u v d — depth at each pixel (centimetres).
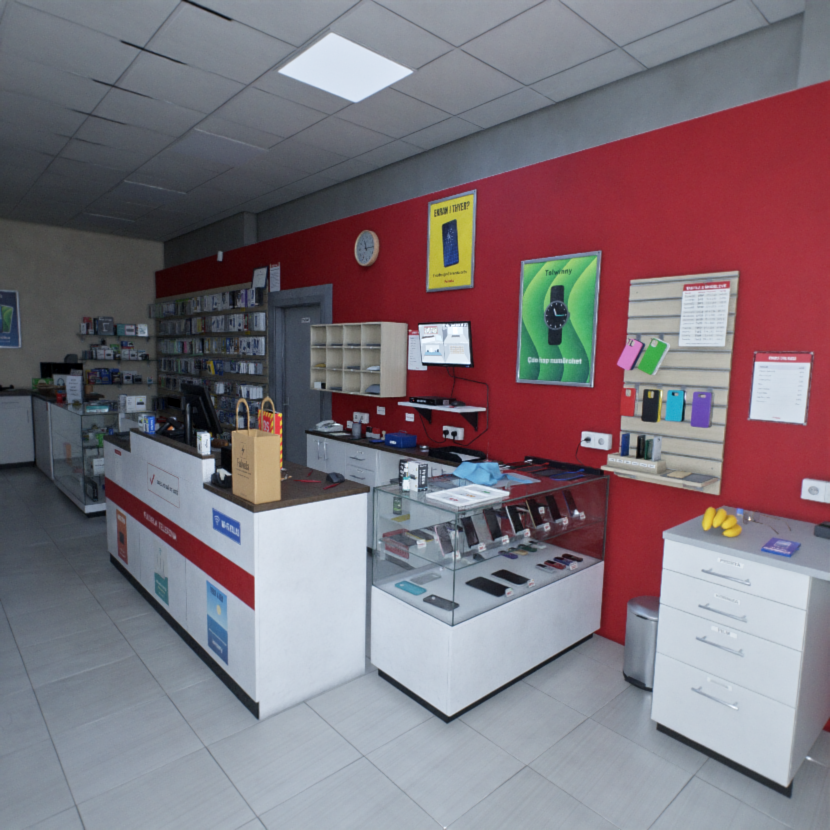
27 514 529.4
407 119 388.5
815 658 209.8
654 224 285.9
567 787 208.4
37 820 188.3
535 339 343.4
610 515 314.0
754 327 255.1
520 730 239.7
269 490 236.7
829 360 235.1
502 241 358.4
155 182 550.1
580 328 320.1
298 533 245.3
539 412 345.3
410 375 431.9
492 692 262.1
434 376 412.3
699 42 286.2
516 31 280.5
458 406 383.0
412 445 417.0
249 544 235.2
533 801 201.5
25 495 595.9
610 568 315.9
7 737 227.8
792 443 246.8
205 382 690.4
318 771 213.4
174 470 298.0
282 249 564.4
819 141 233.1
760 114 248.3
